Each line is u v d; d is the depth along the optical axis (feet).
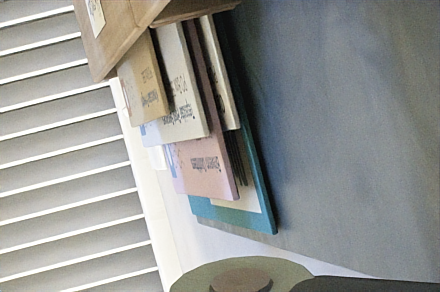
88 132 3.633
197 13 1.454
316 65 1.203
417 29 0.895
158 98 1.746
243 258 0.326
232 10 1.536
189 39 1.579
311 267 1.662
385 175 1.070
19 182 3.610
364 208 1.166
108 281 3.613
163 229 3.311
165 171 3.080
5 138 3.594
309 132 1.303
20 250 3.658
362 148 1.119
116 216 3.619
